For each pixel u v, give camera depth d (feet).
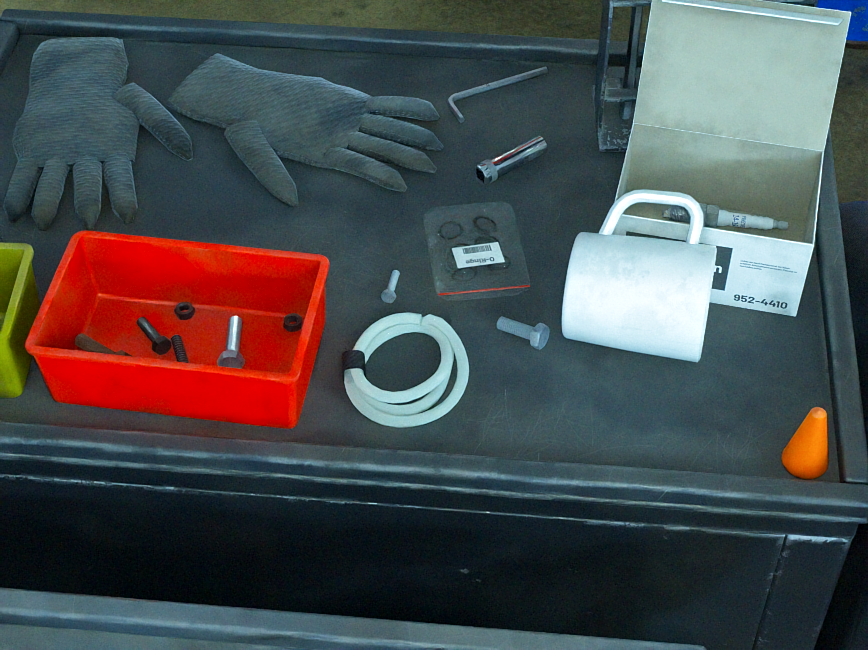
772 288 3.533
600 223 3.803
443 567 3.516
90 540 3.584
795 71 3.575
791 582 3.416
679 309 3.313
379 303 3.628
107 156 3.939
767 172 3.702
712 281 3.563
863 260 3.825
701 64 3.616
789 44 3.560
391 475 3.245
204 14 9.566
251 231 3.799
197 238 3.784
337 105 4.053
